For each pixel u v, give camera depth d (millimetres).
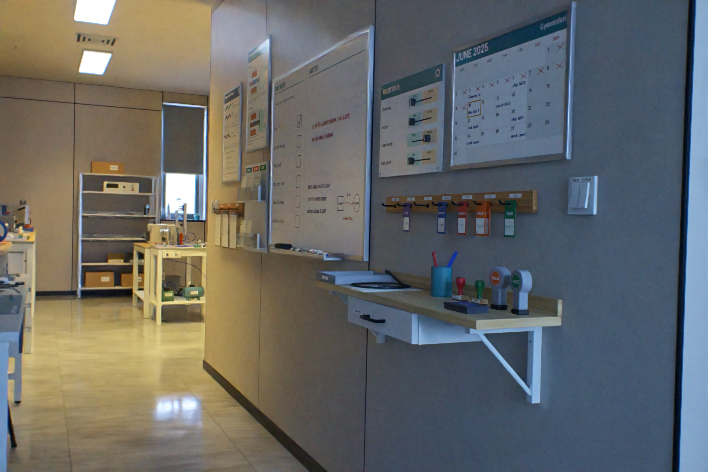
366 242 2587
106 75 8871
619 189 1474
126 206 9746
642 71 1423
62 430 3606
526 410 1745
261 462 3204
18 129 9155
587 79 1565
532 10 1745
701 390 1358
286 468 3135
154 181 9893
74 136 9441
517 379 1675
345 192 2764
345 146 2770
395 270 2398
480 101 1926
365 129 2587
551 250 1667
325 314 2981
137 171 9793
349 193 2728
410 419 2288
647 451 1399
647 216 1406
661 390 1369
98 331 6635
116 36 6904
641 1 1428
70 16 6244
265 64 3796
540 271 1703
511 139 1797
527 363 1705
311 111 3126
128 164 9740
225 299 4591
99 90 9553
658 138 1383
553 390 1655
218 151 4830
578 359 1579
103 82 9351
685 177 1323
